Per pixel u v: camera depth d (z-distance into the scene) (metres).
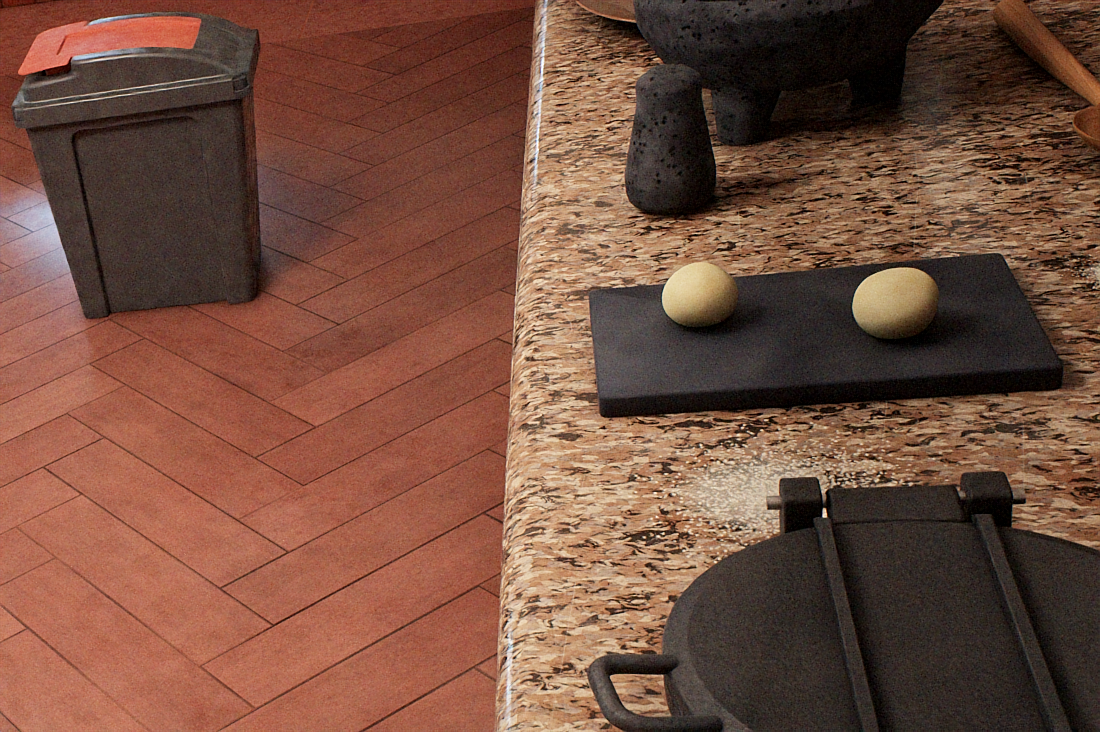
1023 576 0.791
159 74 3.114
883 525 0.837
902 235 1.167
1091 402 0.973
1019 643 0.749
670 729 0.745
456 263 3.281
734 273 1.169
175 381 3.112
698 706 0.760
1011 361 0.995
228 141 3.150
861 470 0.959
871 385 1.008
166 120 3.165
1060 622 0.763
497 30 4.292
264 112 4.159
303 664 2.358
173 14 3.271
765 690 0.759
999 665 0.748
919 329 1.022
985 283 1.069
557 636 0.889
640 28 1.344
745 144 1.332
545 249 1.254
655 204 1.250
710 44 1.284
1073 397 0.980
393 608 2.424
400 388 2.931
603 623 0.891
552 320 1.165
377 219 3.518
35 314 3.469
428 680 2.281
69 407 3.109
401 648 2.347
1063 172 1.195
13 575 2.683
